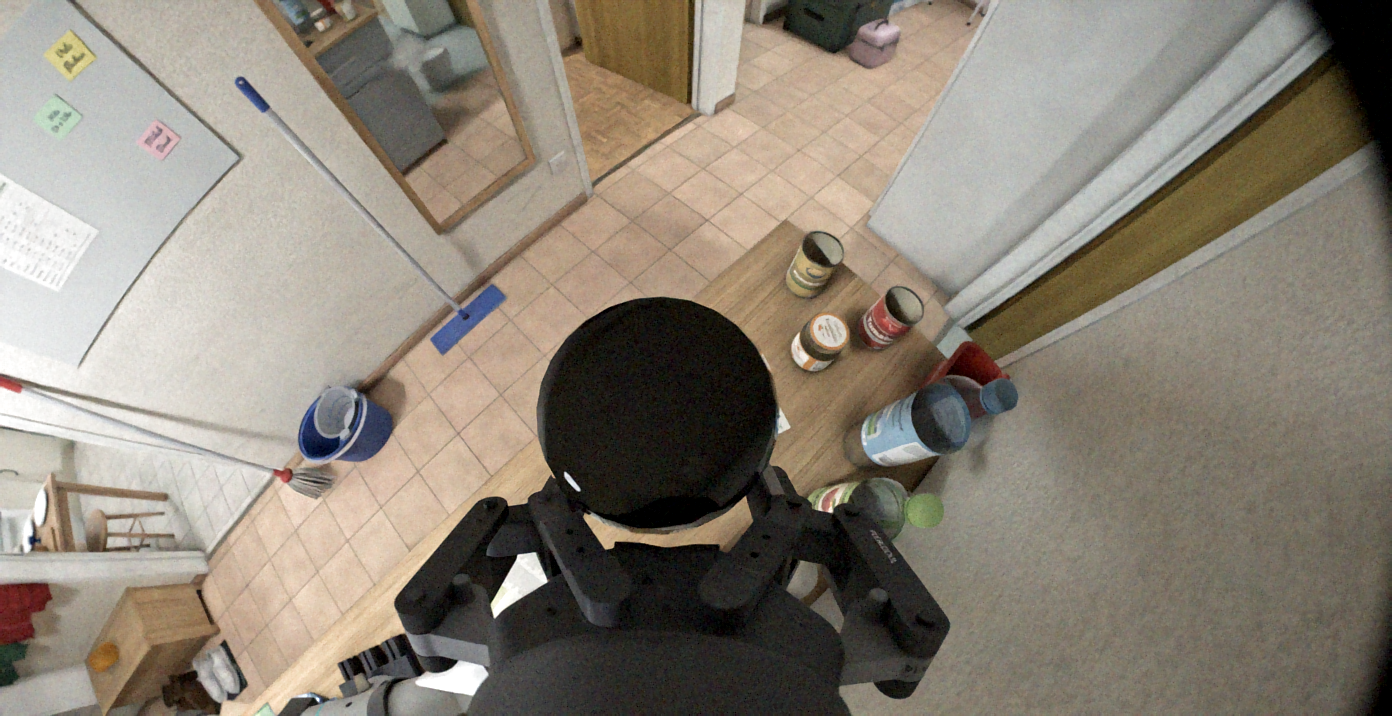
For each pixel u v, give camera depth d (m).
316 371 1.493
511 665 0.059
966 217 1.201
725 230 1.747
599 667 0.050
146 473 1.968
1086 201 0.732
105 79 0.400
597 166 1.932
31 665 0.945
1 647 0.744
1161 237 0.582
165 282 0.806
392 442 1.728
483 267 1.774
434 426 1.715
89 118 0.422
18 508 1.503
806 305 0.689
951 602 0.323
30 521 1.138
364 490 1.695
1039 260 0.990
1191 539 0.133
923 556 0.430
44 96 0.325
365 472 1.714
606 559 0.098
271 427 1.497
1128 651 0.134
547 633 0.086
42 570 0.884
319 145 0.888
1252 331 0.138
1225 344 0.163
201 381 1.097
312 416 1.558
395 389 1.786
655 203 1.831
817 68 1.955
